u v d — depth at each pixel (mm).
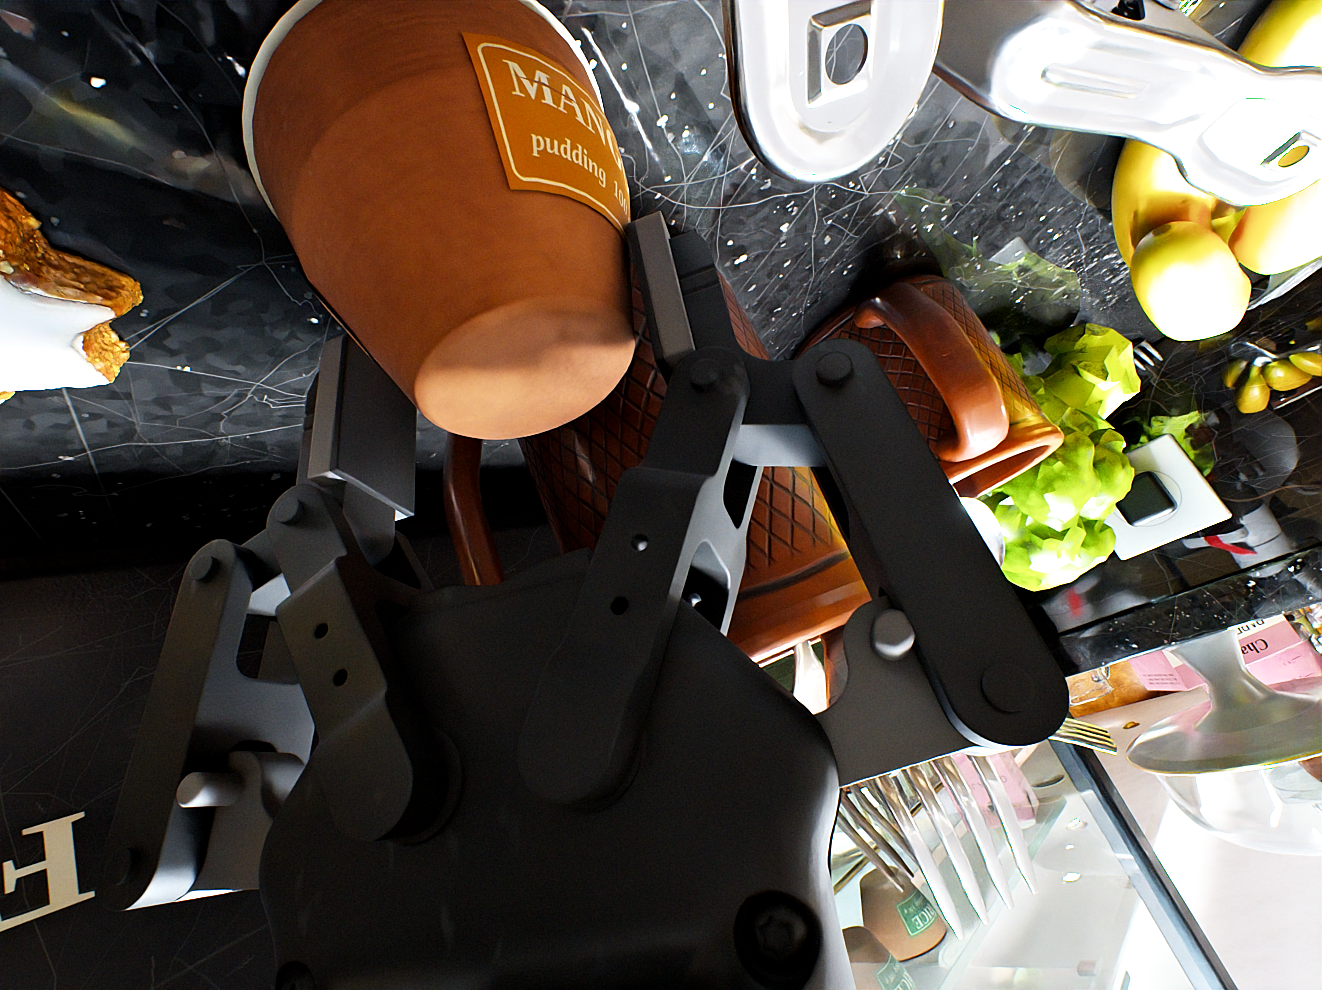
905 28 75
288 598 96
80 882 153
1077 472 300
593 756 69
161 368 150
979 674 67
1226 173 155
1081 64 119
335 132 95
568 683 73
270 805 98
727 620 106
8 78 93
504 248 95
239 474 199
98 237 118
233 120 109
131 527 202
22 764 156
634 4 118
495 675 86
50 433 155
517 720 82
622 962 66
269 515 111
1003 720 65
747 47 70
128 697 175
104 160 107
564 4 113
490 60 97
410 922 76
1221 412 498
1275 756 505
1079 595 579
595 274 104
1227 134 147
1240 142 148
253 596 113
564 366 113
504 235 96
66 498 178
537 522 322
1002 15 113
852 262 228
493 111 96
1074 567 339
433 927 75
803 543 141
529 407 121
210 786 94
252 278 138
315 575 96
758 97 74
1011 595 69
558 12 114
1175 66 129
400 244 96
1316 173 154
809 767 70
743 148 160
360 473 118
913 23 74
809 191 184
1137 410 536
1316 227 207
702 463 88
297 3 97
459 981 70
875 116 81
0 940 141
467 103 95
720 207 176
